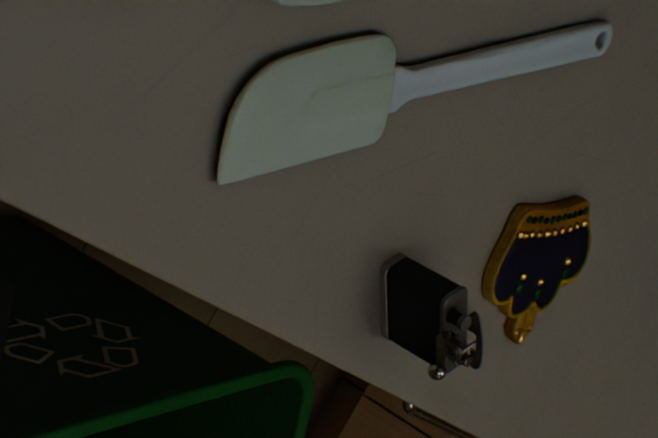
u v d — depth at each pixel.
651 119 0.718
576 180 0.684
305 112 0.492
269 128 0.482
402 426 2.074
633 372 0.839
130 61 0.432
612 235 0.740
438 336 0.569
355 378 2.240
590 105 0.664
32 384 1.178
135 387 1.207
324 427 2.239
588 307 0.755
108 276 1.452
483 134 0.603
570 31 0.610
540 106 0.629
